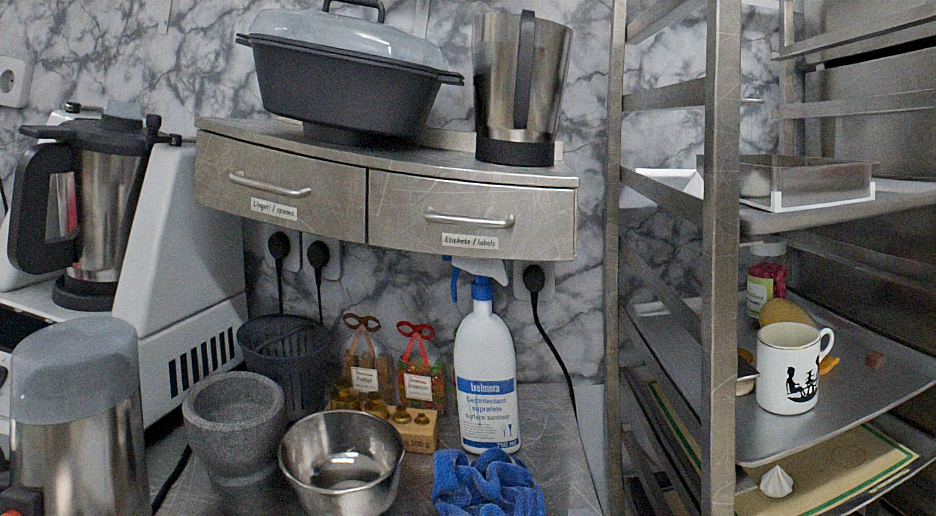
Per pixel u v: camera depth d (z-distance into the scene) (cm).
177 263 27.3
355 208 41.8
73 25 30.1
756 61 103.4
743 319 73.3
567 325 74.2
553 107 66.0
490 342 49.9
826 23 96.0
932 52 69.4
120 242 22.4
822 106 82.9
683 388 47.0
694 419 40.4
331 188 40.6
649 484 54.9
